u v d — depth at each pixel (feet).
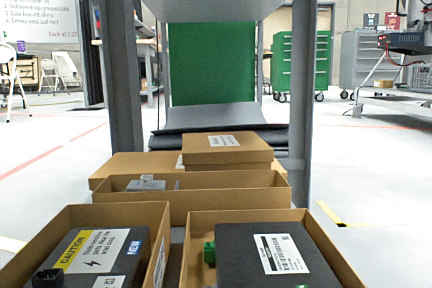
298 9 2.774
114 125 2.885
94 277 1.049
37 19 16.374
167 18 5.124
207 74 5.930
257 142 2.316
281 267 1.165
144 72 27.703
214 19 5.314
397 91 8.262
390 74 14.999
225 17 5.145
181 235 1.642
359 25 29.309
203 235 1.616
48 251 1.305
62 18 16.911
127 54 2.812
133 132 2.952
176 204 1.713
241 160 2.094
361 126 8.516
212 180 2.025
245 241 1.348
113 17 2.746
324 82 14.991
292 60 2.860
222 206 1.723
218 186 2.034
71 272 1.075
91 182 2.097
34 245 1.200
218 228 1.463
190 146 2.235
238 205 1.724
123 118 2.923
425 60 9.355
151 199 1.703
